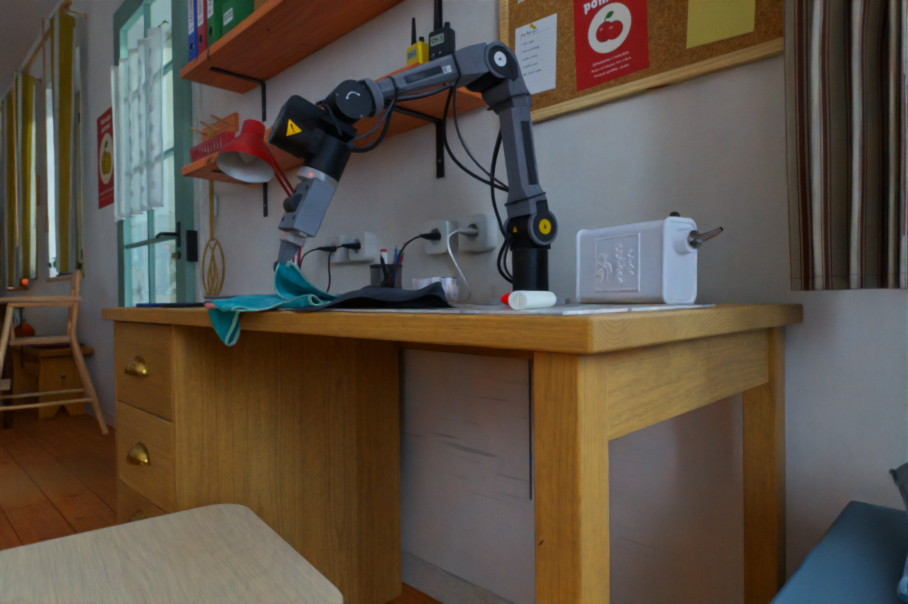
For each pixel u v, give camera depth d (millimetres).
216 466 1108
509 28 1224
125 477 1280
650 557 1030
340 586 1312
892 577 527
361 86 818
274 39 1692
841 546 593
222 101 2274
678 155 982
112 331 3416
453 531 1388
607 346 426
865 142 642
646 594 1037
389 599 1414
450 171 1374
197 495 1083
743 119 907
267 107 2013
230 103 2223
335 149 800
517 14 1208
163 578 613
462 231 1245
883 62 663
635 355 521
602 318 422
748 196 904
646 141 1023
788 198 712
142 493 1197
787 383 870
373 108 836
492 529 1298
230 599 568
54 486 2319
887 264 668
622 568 1070
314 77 1794
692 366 612
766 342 794
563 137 1146
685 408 599
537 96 1175
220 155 1353
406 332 555
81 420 3598
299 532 1237
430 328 530
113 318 1256
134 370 1155
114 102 2945
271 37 1679
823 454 838
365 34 1604
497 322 472
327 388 1287
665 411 565
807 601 488
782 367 814
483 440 1313
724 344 680
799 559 862
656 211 1012
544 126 1178
